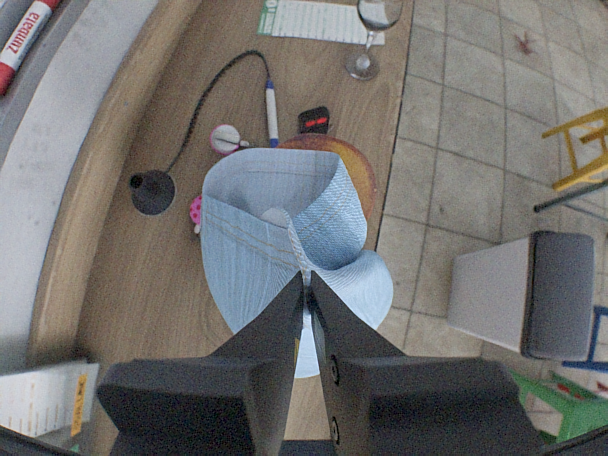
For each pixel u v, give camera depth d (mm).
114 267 346
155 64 370
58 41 158
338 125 388
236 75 397
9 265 230
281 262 141
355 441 56
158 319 338
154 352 331
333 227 212
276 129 375
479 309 1051
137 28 328
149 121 382
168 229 357
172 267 349
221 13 418
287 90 395
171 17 364
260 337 77
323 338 88
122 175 367
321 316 91
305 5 424
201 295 345
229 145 362
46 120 241
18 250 239
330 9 424
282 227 134
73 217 295
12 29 155
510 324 852
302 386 330
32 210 250
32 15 145
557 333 676
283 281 140
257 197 236
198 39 408
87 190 310
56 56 225
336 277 144
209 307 343
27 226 247
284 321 85
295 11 421
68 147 282
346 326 83
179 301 343
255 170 239
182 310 341
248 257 169
